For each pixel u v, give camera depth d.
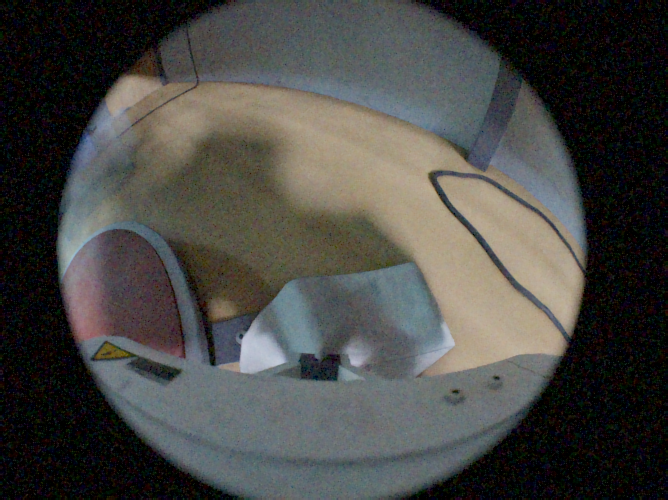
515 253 0.163
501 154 0.226
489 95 0.180
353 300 0.143
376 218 0.186
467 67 0.172
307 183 0.212
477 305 0.141
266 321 0.137
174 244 0.178
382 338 0.128
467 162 0.236
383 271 0.154
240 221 0.189
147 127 0.363
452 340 0.120
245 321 0.139
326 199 0.200
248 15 0.270
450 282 0.152
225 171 0.230
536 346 0.113
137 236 0.151
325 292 0.139
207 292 0.153
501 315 0.134
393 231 0.179
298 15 0.237
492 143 0.191
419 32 0.172
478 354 0.121
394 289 0.146
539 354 0.052
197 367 0.062
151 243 0.149
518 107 0.158
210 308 0.147
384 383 0.062
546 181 0.187
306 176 0.218
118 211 0.211
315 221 0.186
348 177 0.216
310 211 0.192
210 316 0.143
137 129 0.375
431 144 0.254
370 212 0.190
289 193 0.205
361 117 0.291
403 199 0.198
